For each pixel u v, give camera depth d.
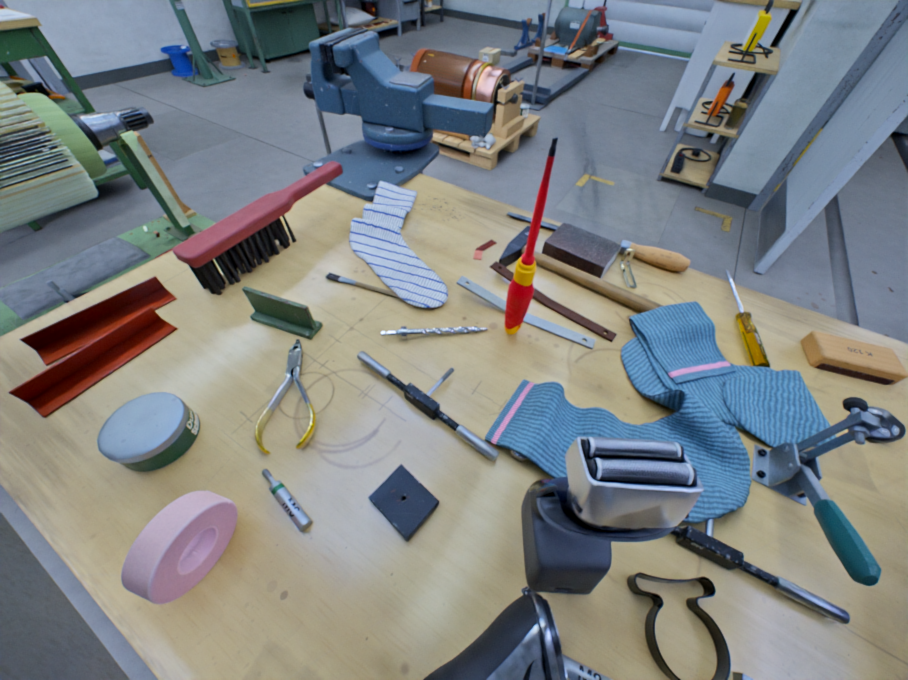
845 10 1.680
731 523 0.328
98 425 0.362
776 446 0.374
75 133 1.229
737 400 0.400
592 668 0.261
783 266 1.973
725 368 0.431
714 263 1.965
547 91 3.432
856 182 2.676
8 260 1.736
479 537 0.312
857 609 0.291
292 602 0.278
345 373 0.414
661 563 0.305
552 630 0.222
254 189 2.256
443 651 0.263
